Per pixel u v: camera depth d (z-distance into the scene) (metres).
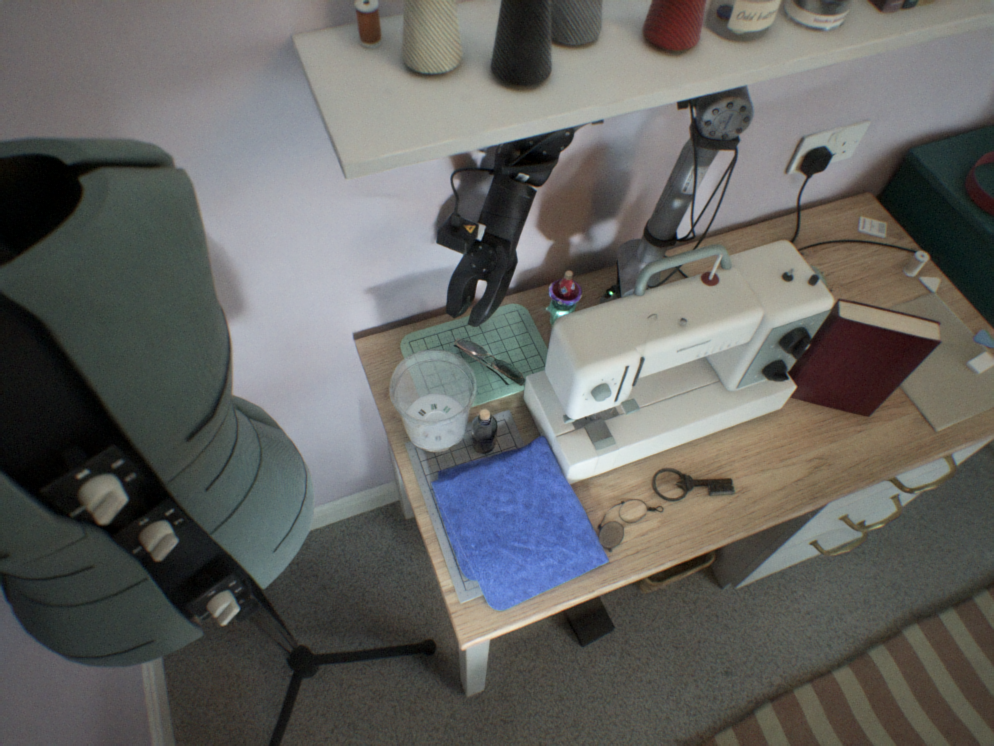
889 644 1.756
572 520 1.085
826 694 1.692
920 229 1.490
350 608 1.762
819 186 1.468
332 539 1.850
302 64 0.781
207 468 0.686
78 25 0.719
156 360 0.527
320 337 1.261
